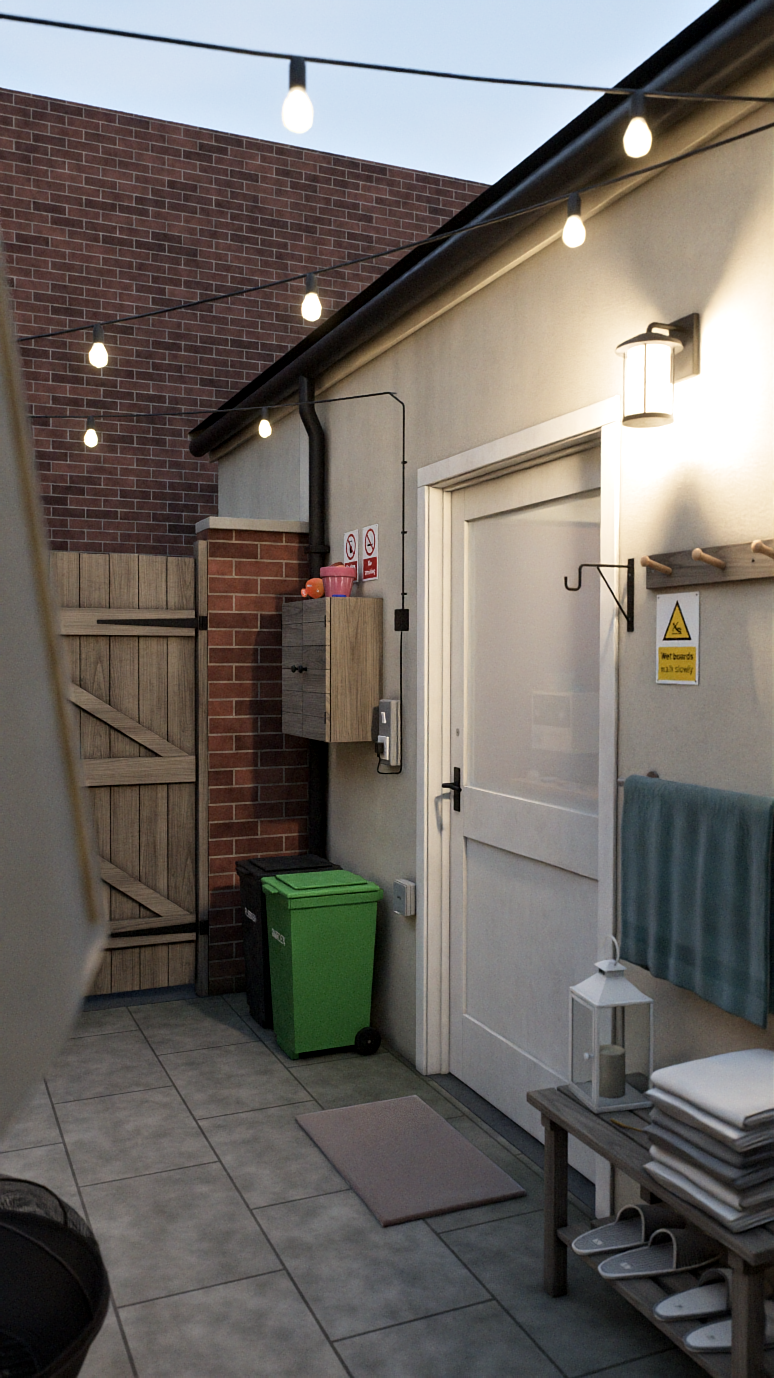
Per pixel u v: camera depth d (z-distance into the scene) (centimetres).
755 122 226.5
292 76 159.0
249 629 466.9
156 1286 250.1
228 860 465.9
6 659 55.3
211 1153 317.3
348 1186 297.6
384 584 407.1
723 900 222.1
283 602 472.6
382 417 407.4
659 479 256.7
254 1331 233.5
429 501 371.0
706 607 241.9
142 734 452.3
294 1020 386.6
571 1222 278.9
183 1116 342.8
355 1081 371.4
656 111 237.0
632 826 249.7
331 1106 350.7
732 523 234.0
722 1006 222.1
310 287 249.9
